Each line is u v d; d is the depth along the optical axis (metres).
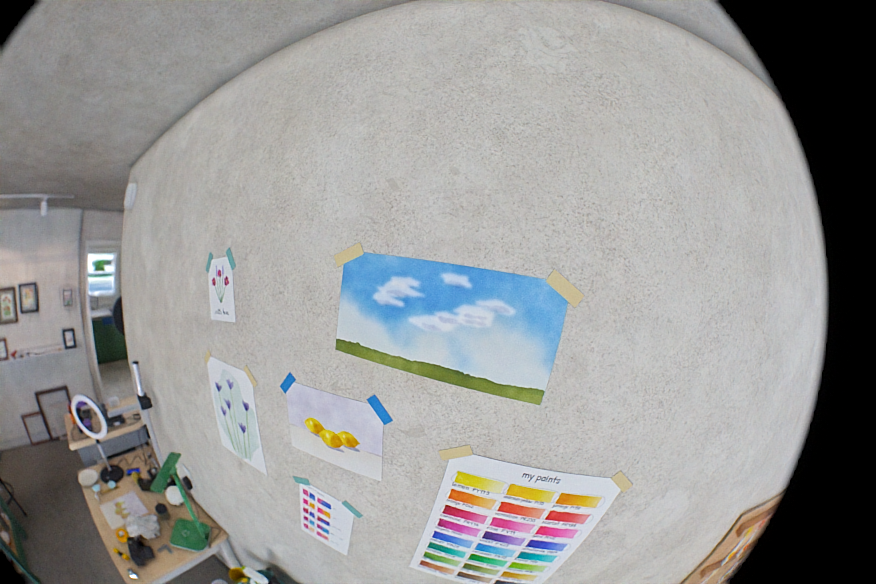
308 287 0.431
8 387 0.783
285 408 0.487
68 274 1.581
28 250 1.080
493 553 0.313
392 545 0.407
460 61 0.285
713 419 0.148
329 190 0.399
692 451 0.163
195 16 0.258
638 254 0.218
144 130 0.680
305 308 0.438
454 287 0.327
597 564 0.216
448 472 0.346
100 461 0.967
